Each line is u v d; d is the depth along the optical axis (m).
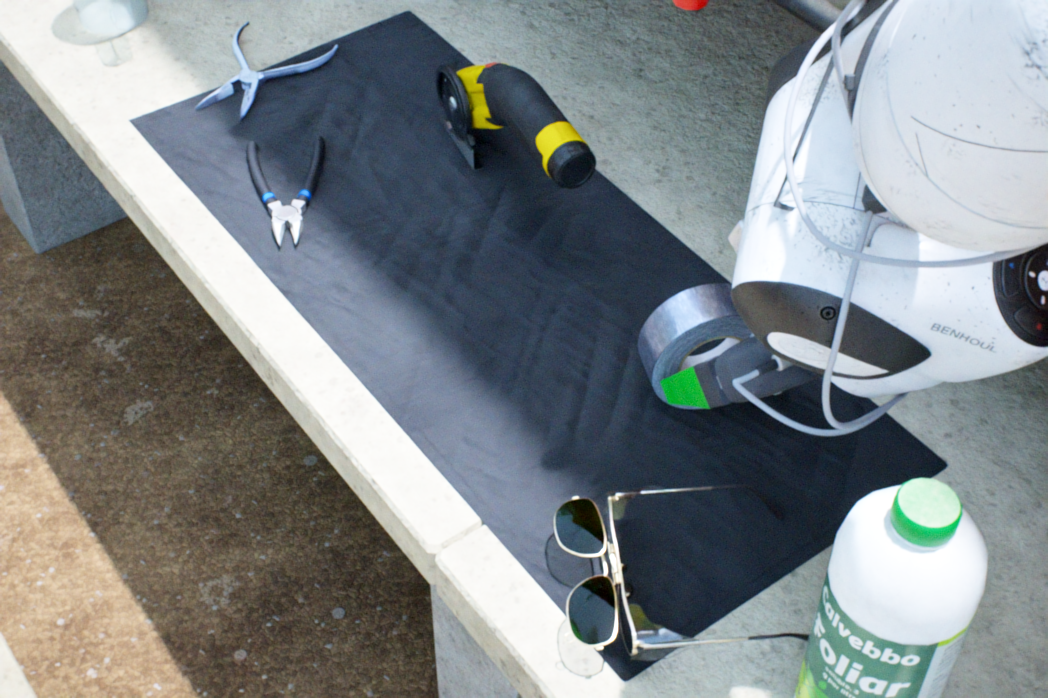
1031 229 0.547
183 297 2.018
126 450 1.830
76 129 1.398
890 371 0.791
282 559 1.716
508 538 1.061
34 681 1.604
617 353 1.189
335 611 1.667
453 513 1.078
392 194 1.325
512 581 1.037
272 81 1.442
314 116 1.403
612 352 1.189
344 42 1.488
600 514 1.076
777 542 1.059
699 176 1.344
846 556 0.810
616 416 1.142
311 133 1.385
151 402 1.885
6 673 1.606
